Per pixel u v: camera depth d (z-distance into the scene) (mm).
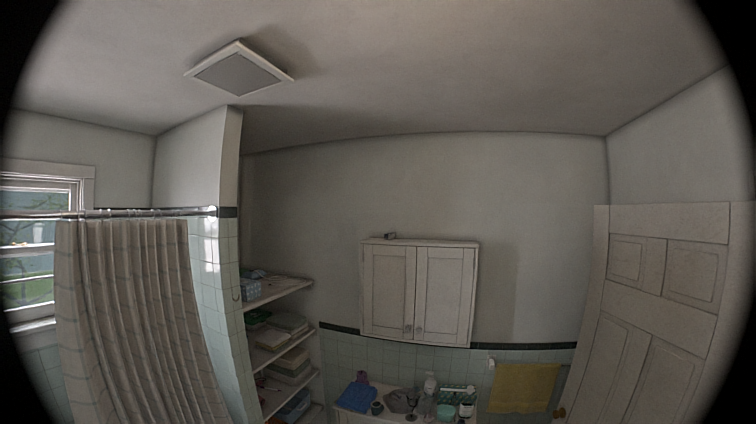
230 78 642
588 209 1134
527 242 1258
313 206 1674
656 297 527
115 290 472
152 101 741
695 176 452
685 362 357
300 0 416
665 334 457
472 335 1354
